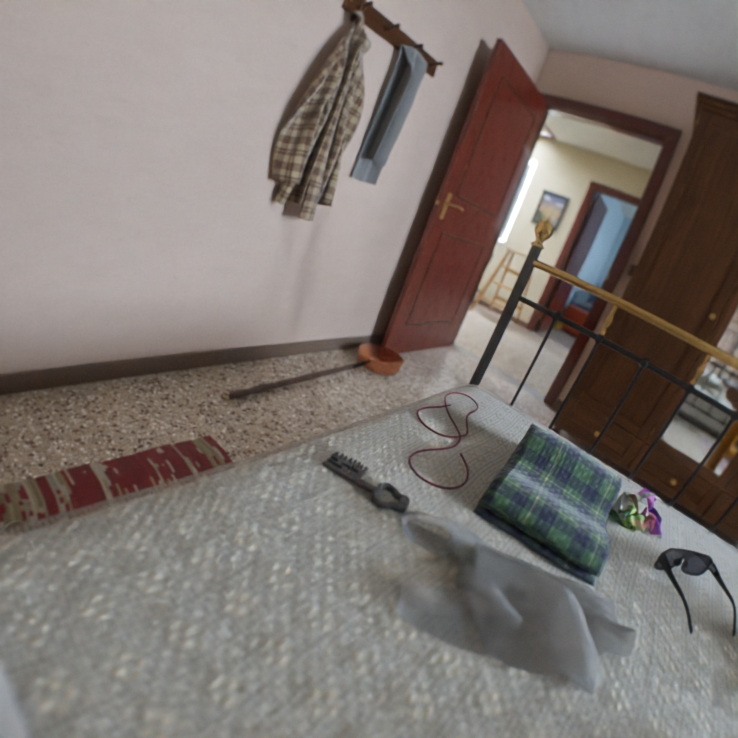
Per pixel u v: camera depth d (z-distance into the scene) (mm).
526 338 4723
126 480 1057
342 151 1609
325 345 2361
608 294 1011
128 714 234
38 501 865
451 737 296
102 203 1119
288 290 1946
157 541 393
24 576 284
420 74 1655
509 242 5278
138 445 1205
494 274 4945
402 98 1637
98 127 987
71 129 933
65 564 315
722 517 865
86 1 763
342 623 376
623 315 1962
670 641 450
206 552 397
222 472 519
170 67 1036
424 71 1659
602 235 6485
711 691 375
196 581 362
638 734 321
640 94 2150
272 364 2028
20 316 1079
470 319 4551
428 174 2254
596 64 2278
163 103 1088
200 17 1002
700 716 339
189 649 297
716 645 453
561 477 707
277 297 1917
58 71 820
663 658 420
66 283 1153
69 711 216
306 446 636
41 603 272
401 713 309
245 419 1545
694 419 1783
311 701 292
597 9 1738
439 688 334
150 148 1140
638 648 430
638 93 2156
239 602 358
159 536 399
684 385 911
